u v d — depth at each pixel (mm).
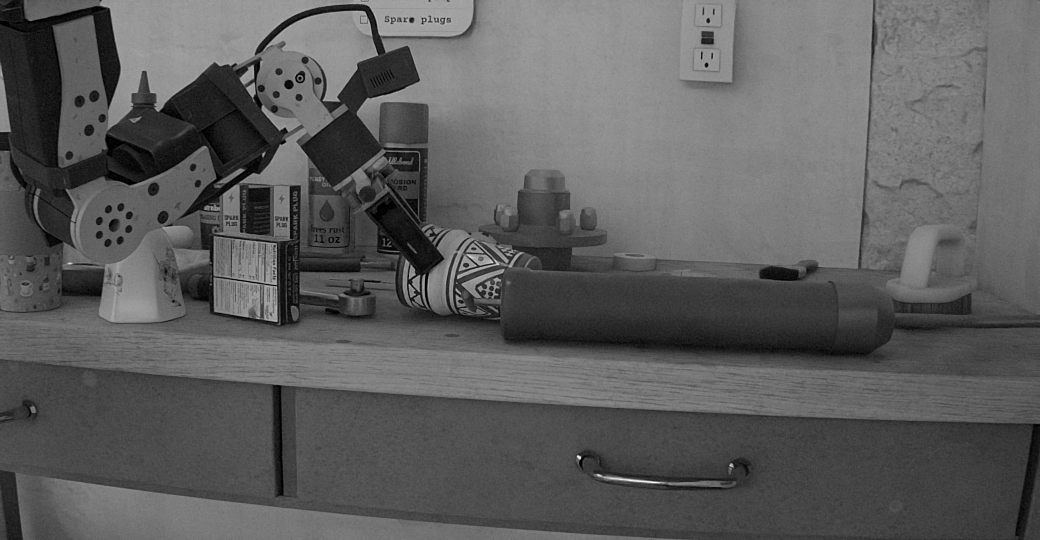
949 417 681
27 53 552
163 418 813
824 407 691
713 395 699
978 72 1206
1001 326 727
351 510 820
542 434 776
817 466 754
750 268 1220
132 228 648
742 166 1257
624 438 769
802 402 692
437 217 1312
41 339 756
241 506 1409
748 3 1226
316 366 730
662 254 1285
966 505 745
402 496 797
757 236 1267
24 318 764
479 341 754
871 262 1258
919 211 1243
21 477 1452
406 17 1263
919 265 849
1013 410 675
